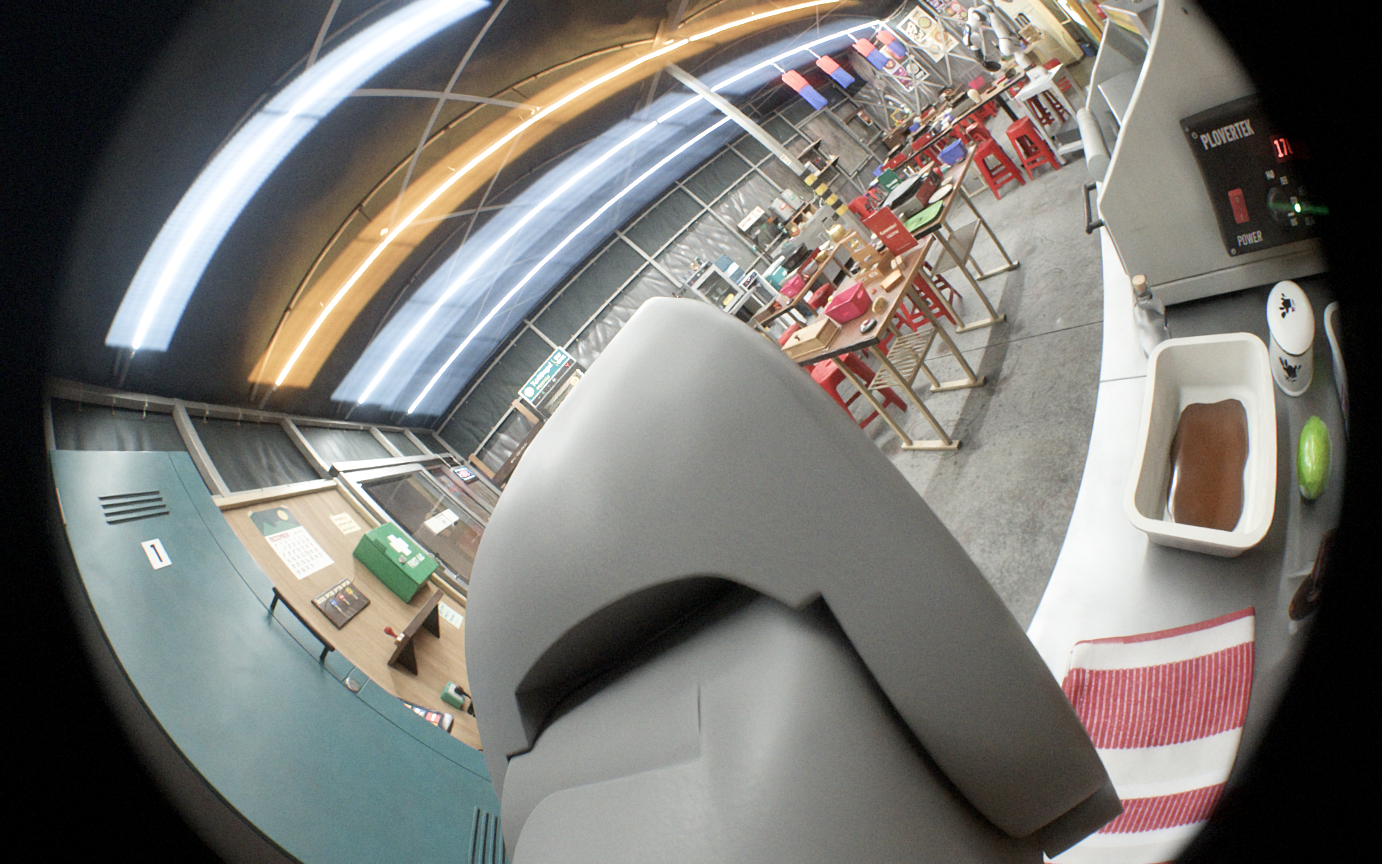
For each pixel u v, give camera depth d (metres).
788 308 2.662
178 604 0.143
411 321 2.521
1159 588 0.129
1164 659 0.090
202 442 0.699
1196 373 0.150
